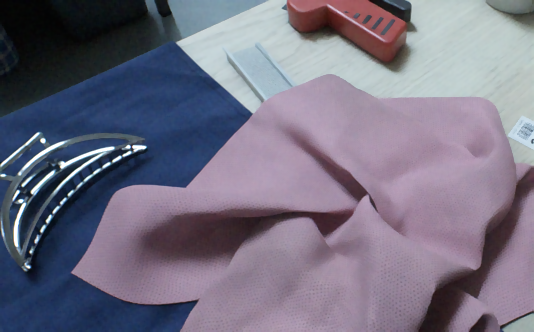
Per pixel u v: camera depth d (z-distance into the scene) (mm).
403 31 457
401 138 389
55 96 388
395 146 384
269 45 457
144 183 350
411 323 266
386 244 287
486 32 505
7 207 298
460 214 332
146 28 1558
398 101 426
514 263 341
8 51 1348
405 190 357
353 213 351
